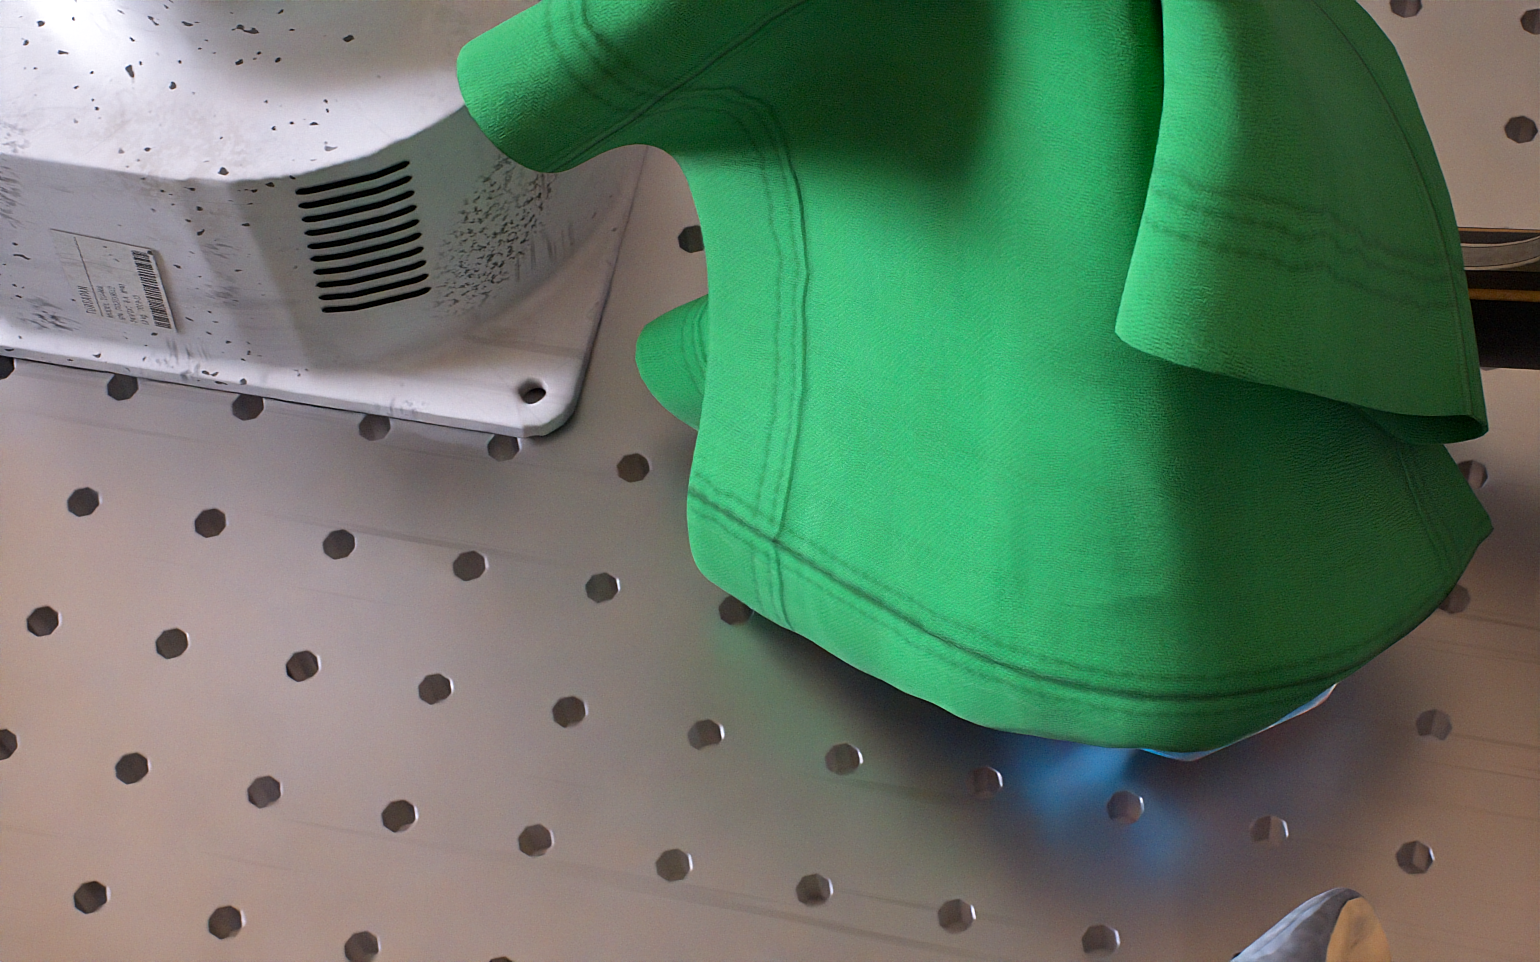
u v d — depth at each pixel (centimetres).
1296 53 49.6
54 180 60.7
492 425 65.1
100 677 63.9
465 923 61.1
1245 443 52.5
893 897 60.7
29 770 63.2
